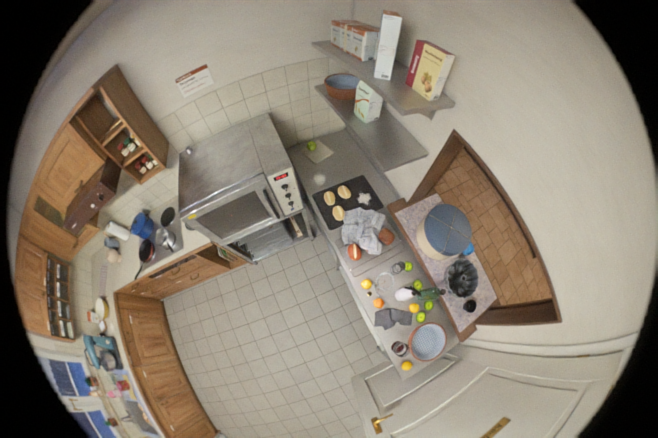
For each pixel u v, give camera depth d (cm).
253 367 164.7
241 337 177.9
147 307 147.1
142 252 118.3
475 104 54.9
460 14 33.4
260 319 187.4
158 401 80.5
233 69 86.1
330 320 189.0
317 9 70.2
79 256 91.6
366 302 116.6
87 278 96.2
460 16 34.1
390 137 97.7
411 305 111.0
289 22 73.2
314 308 193.9
